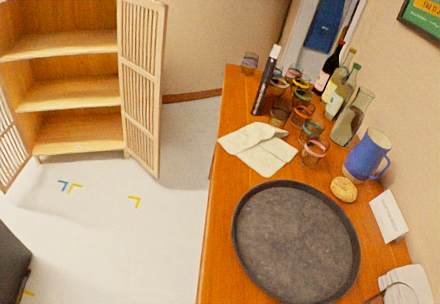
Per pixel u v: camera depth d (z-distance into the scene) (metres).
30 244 1.144
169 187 1.656
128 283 1.152
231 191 0.637
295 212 0.618
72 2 1.210
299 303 0.443
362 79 1.007
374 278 0.510
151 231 1.399
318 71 2.526
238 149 0.751
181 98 2.380
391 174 0.753
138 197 1.548
